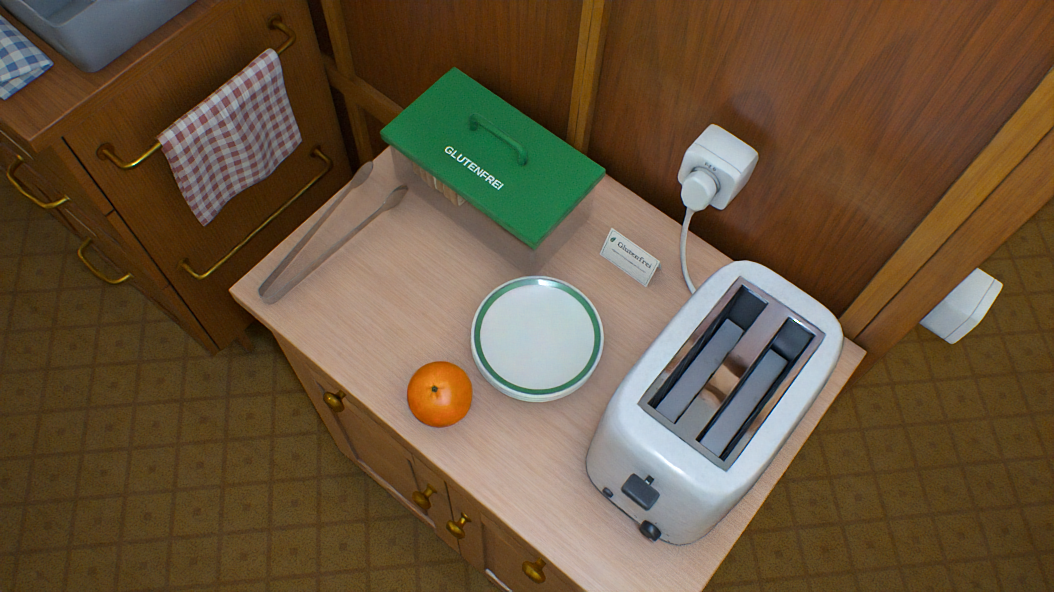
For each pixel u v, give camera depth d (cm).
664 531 90.7
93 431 184.4
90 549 173.7
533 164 104.0
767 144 94.6
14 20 120.4
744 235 109.5
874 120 82.4
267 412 187.8
